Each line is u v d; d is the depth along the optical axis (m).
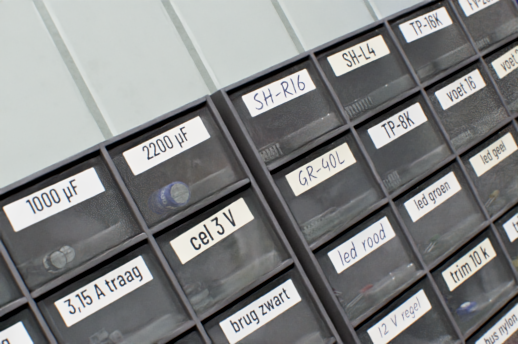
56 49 0.645
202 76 0.708
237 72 0.727
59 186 0.445
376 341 0.526
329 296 0.517
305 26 0.780
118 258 0.491
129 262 0.454
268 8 0.763
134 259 0.456
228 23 0.736
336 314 0.519
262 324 0.487
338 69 0.567
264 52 0.748
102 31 0.669
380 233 0.549
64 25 0.653
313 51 0.559
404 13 0.616
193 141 0.495
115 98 0.660
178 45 0.703
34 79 0.629
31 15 0.640
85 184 0.453
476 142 0.619
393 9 0.847
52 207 0.440
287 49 0.762
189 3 0.720
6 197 0.462
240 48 0.735
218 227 0.489
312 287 0.511
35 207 0.435
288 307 0.499
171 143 0.487
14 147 0.607
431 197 0.581
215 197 0.492
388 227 0.554
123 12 0.684
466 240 0.588
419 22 0.622
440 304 0.562
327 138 0.546
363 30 0.589
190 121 0.497
